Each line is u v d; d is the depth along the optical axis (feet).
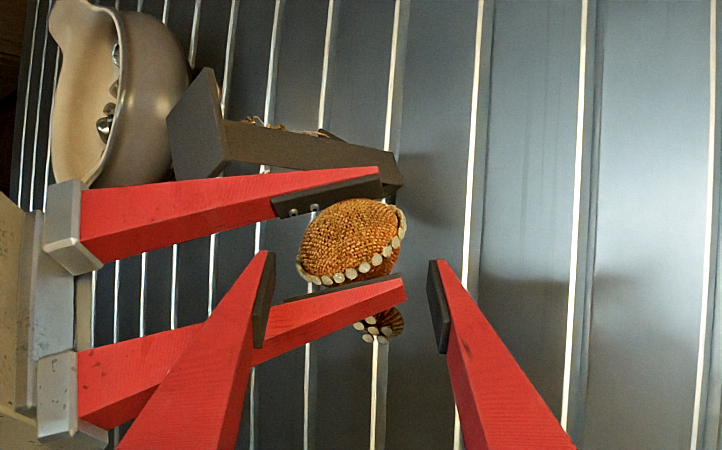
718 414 0.797
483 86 0.978
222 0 1.399
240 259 1.332
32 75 2.288
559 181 0.881
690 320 0.778
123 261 1.696
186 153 0.785
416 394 1.039
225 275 1.368
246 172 1.320
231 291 0.462
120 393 0.498
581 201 0.875
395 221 0.577
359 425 1.119
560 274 0.883
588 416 0.861
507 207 0.932
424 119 1.023
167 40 1.220
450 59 0.991
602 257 0.846
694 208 0.771
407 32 1.086
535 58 0.899
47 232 0.545
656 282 0.803
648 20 0.797
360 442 1.119
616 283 0.835
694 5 0.760
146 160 1.223
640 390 0.817
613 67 0.829
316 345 1.218
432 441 1.021
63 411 0.482
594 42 0.878
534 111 0.902
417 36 1.032
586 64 0.862
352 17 1.126
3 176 11.557
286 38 1.244
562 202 0.879
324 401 1.174
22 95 2.364
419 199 1.030
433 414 1.019
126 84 1.135
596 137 0.890
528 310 0.914
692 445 0.779
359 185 0.591
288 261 1.232
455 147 0.986
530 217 0.909
